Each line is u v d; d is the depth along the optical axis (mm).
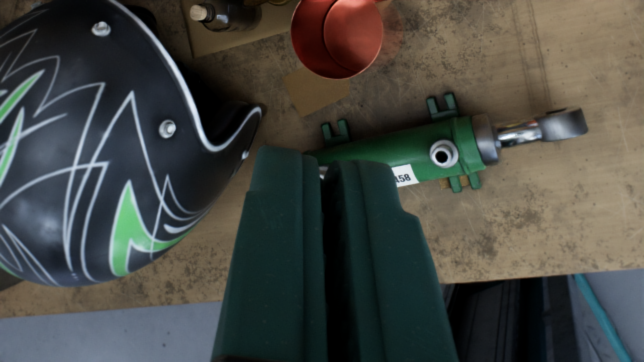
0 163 422
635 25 512
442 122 525
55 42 445
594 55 522
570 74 528
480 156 498
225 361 66
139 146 439
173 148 459
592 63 522
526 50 543
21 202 424
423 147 513
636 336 1249
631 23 513
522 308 997
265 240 84
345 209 95
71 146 420
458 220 556
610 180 512
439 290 83
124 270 492
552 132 481
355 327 76
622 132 510
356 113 599
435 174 514
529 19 544
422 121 574
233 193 645
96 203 431
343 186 99
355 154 538
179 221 492
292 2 632
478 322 1060
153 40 467
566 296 996
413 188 573
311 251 85
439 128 518
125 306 687
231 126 535
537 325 933
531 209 533
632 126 508
